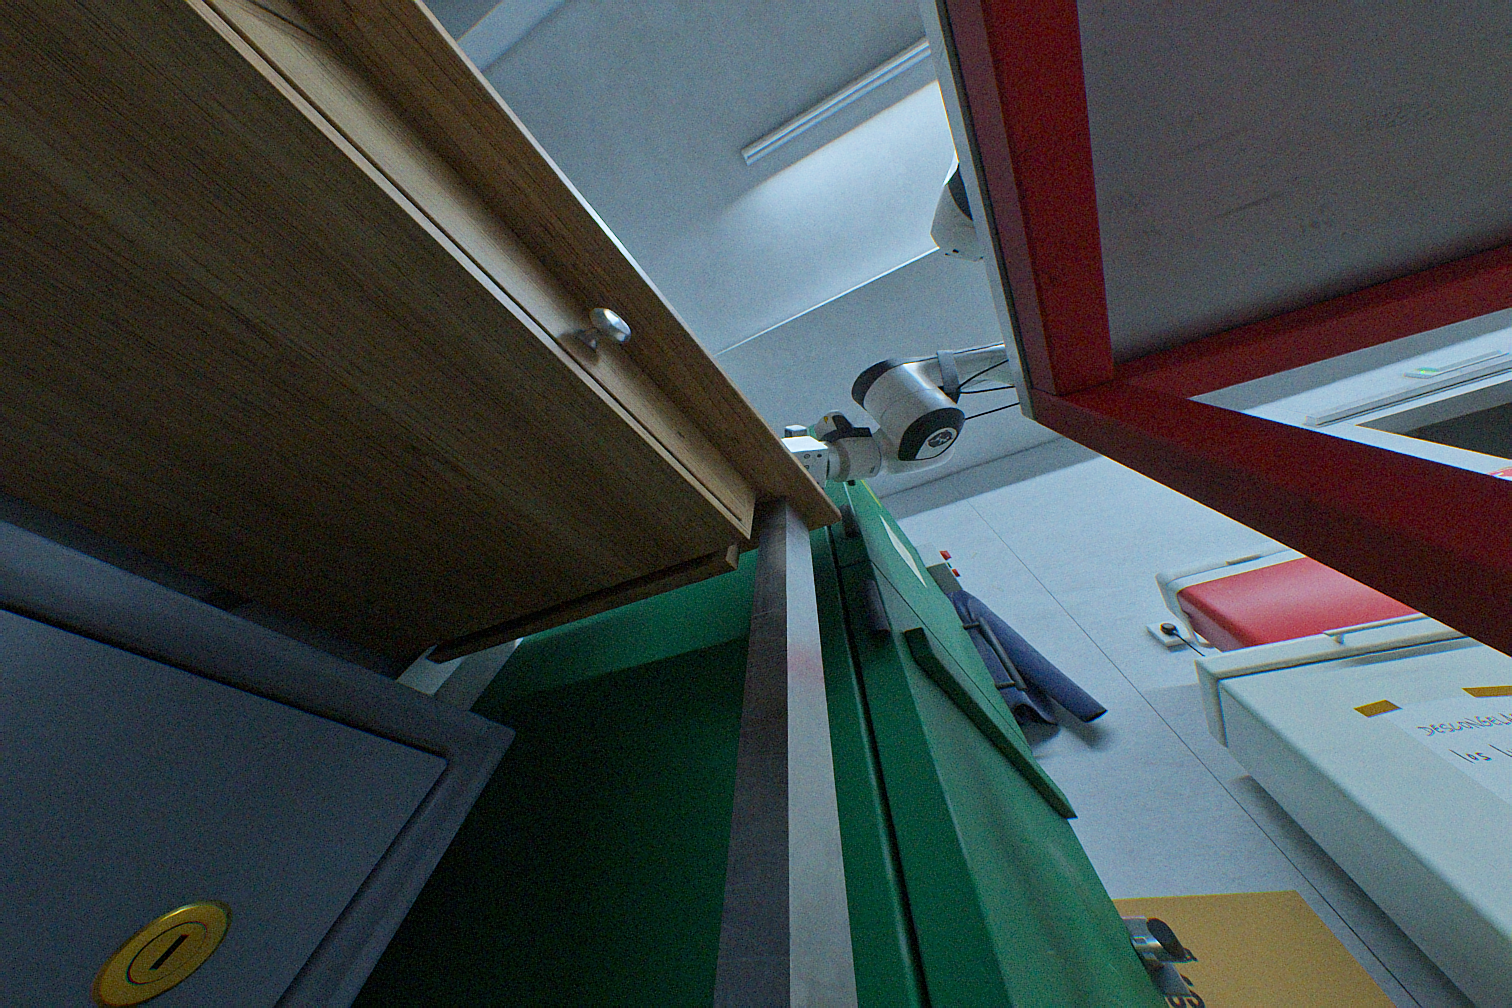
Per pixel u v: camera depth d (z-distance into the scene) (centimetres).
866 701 35.8
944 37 14.1
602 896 30.0
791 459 44.6
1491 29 13.8
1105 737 121.2
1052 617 160.2
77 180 22.2
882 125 172.0
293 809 19.3
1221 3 13.5
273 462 33.2
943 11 13.7
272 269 24.7
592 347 32.0
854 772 29.9
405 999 29.7
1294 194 16.6
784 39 157.4
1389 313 17.0
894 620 42.4
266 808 18.7
